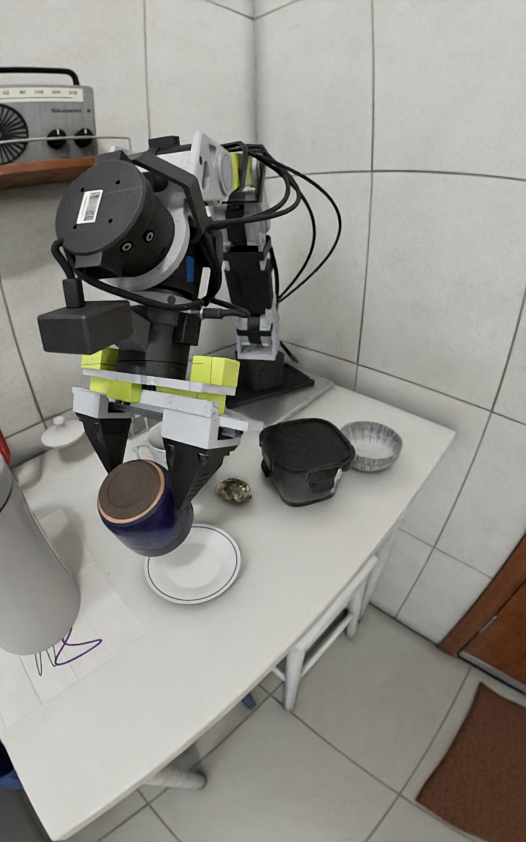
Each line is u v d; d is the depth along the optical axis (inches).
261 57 21.21
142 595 13.93
